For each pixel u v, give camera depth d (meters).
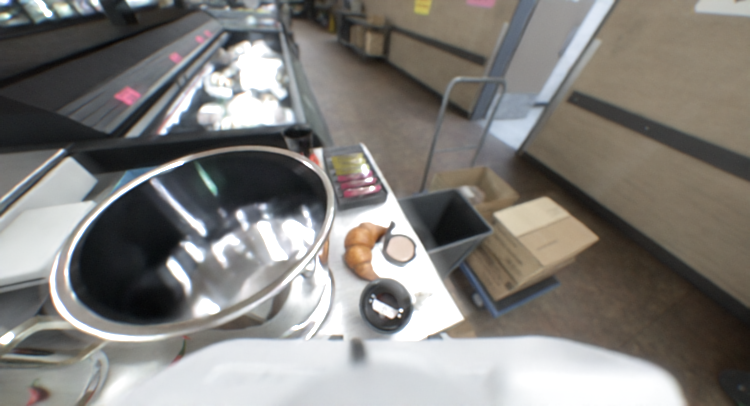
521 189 2.087
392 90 3.878
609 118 1.713
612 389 0.053
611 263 1.538
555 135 2.144
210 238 0.281
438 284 0.401
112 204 0.175
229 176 0.262
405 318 0.306
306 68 4.417
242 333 0.170
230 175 0.261
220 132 0.641
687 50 1.303
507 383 0.055
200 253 0.270
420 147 2.465
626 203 1.730
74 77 0.590
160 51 0.977
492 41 2.581
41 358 0.214
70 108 0.524
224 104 1.472
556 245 0.873
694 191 1.389
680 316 1.286
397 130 2.717
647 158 1.568
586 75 1.810
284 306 0.177
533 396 0.053
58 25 4.146
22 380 0.193
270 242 0.360
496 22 2.479
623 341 1.149
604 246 1.653
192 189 0.240
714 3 1.181
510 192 1.321
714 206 1.324
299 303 0.201
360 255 0.378
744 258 1.253
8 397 0.184
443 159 2.330
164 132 0.962
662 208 1.543
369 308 0.315
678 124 1.398
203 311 0.255
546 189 2.134
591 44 1.735
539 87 3.175
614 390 0.053
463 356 0.093
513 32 2.399
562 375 0.056
